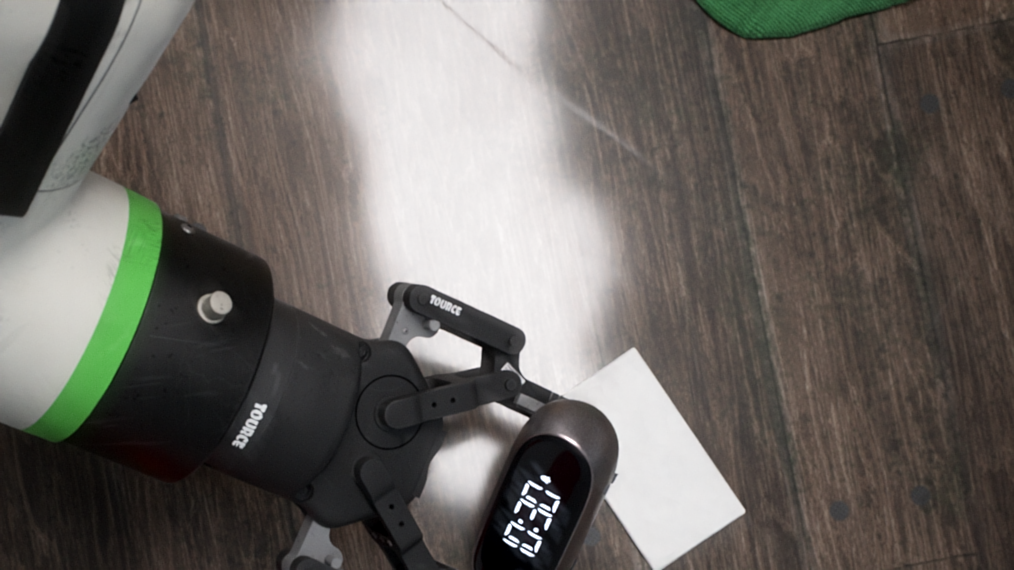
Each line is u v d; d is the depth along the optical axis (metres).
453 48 0.909
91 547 0.903
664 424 0.901
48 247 0.653
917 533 0.904
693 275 0.907
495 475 0.904
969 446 0.905
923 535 0.904
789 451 0.905
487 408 0.905
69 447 0.904
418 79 0.909
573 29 0.909
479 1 0.910
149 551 0.903
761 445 0.905
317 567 0.760
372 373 0.756
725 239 0.907
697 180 0.908
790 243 0.907
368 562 0.903
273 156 0.908
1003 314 0.906
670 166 0.908
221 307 0.678
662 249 0.907
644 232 0.907
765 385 0.905
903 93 0.909
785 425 0.905
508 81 0.909
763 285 0.906
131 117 0.908
